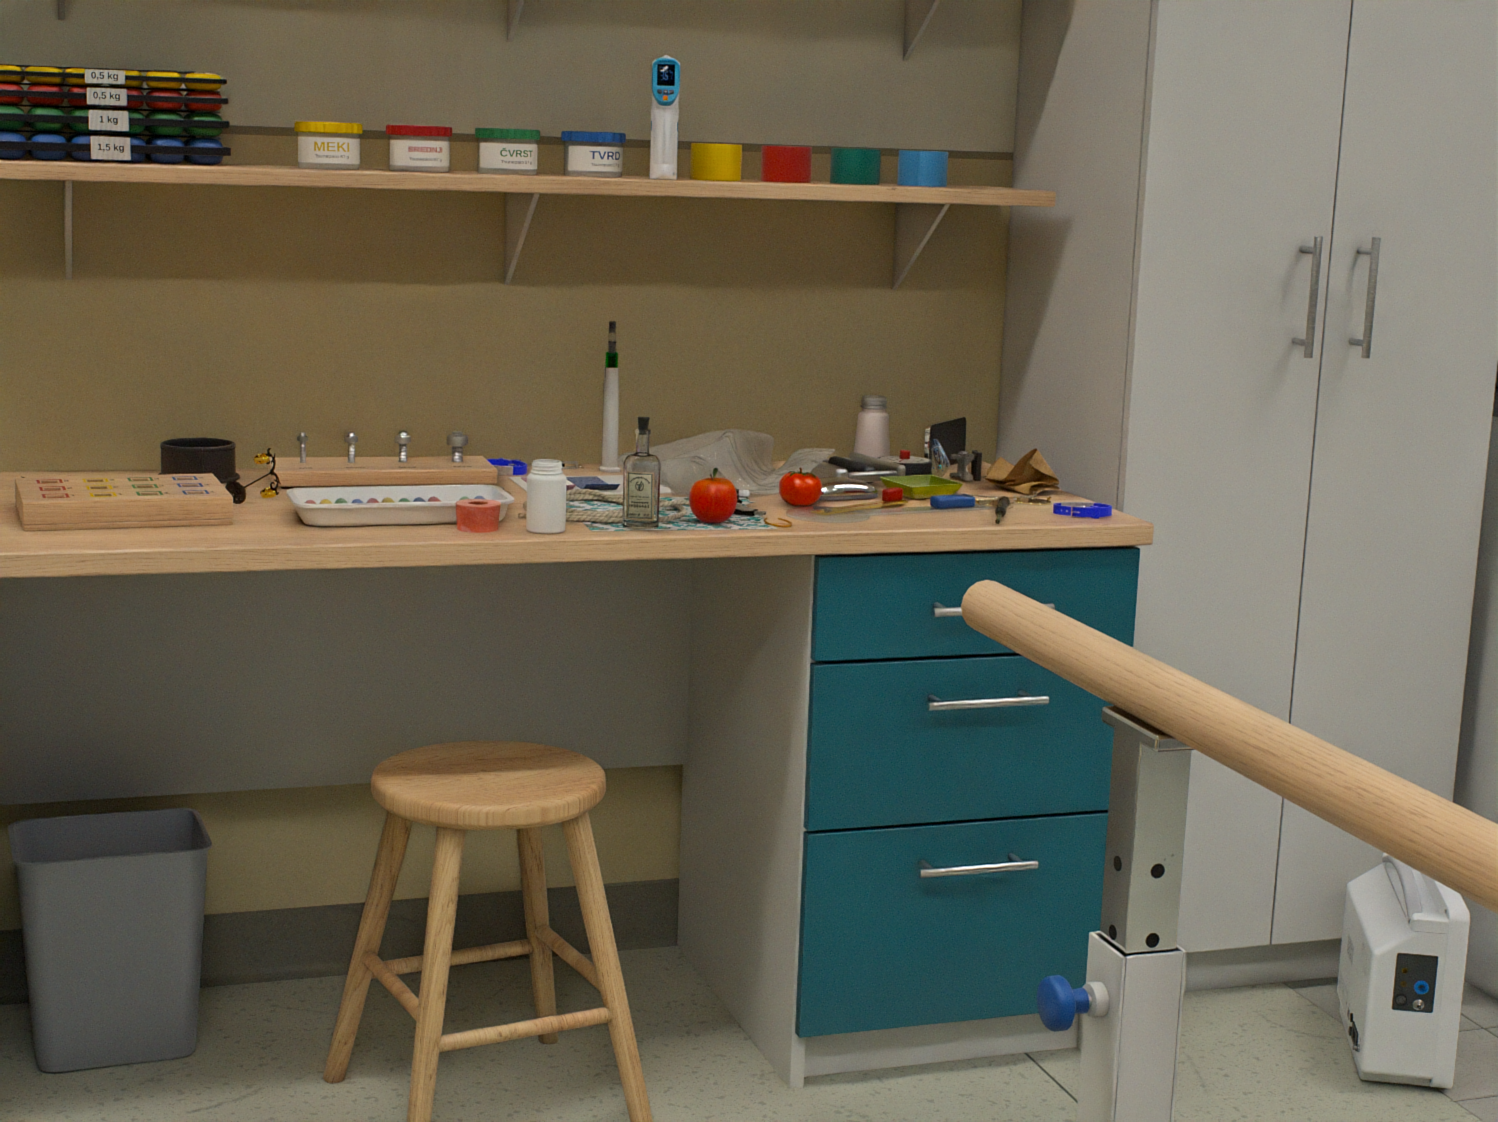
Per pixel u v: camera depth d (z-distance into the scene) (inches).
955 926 112.94
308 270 117.93
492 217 120.52
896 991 112.59
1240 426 119.13
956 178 128.77
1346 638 124.07
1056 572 110.72
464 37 118.13
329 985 124.02
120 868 109.69
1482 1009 126.56
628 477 103.82
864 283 128.24
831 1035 114.14
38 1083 110.21
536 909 113.30
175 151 108.54
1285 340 118.96
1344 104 117.26
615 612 125.73
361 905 125.85
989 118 128.70
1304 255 118.29
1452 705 127.34
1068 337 123.29
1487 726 128.01
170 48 113.48
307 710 121.12
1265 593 121.76
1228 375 118.27
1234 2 113.99
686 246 124.36
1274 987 128.73
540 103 120.14
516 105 119.74
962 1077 114.76
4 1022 117.44
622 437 125.40
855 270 127.90
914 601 108.51
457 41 118.05
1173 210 115.25
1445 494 124.26
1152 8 113.23
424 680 122.91
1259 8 114.51
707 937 125.89
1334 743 125.23
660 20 121.34
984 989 114.25
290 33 115.23
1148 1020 58.38
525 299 122.02
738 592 118.47
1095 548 111.50
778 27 123.56
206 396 117.54
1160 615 119.89
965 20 127.02
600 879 105.36
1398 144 118.78
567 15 119.65
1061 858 114.16
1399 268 120.35
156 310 115.83
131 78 107.00
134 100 107.30
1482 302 122.50
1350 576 123.32
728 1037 118.80
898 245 127.64
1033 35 126.48
